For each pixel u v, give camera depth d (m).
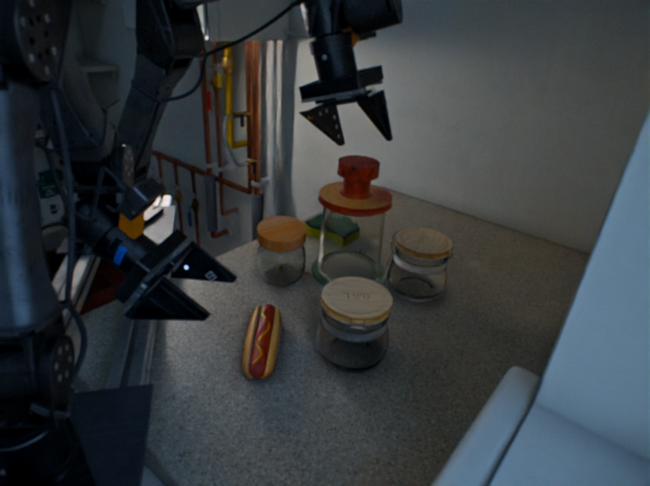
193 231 2.036
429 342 0.688
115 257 0.559
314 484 0.473
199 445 0.506
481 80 1.017
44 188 1.960
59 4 0.373
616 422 0.315
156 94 0.697
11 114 0.327
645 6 0.797
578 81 0.898
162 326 0.684
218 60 1.555
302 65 1.328
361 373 0.621
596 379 0.314
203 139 1.760
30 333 0.357
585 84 0.892
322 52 0.588
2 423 0.377
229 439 0.515
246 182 1.677
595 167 0.929
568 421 0.335
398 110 1.175
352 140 1.302
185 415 0.541
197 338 0.665
